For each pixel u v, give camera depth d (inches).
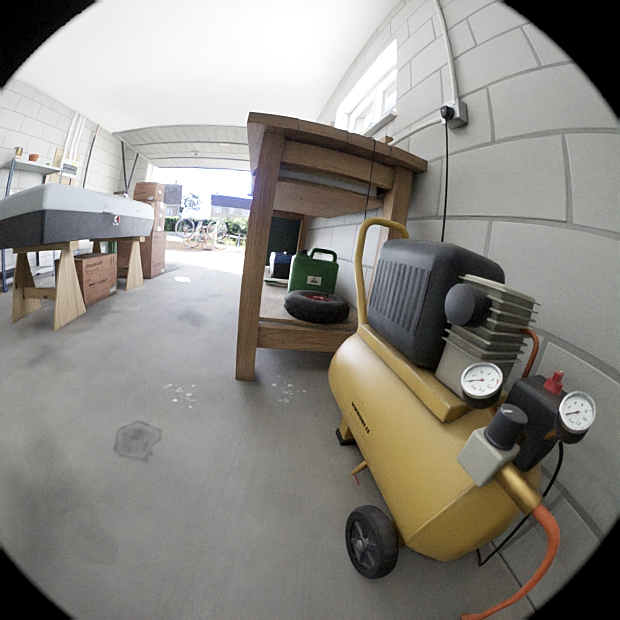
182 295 71.16
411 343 13.53
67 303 36.49
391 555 8.42
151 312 52.82
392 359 15.67
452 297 10.21
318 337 34.28
